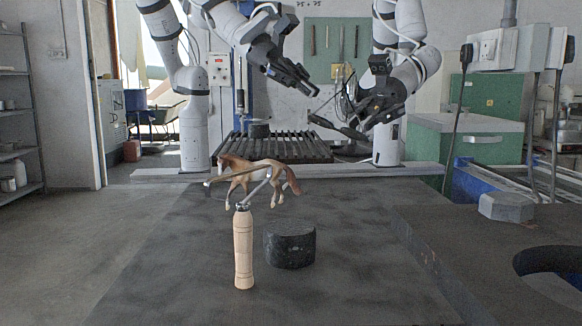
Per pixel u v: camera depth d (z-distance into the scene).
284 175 1.379
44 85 3.962
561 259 0.281
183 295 0.648
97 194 4.075
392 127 1.384
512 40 0.911
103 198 3.941
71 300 2.146
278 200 1.144
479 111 3.420
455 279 0.236
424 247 0.284
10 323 1.946
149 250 0.816
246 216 0.644
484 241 0.285
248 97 3.812
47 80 3.953
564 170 1.335
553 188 0.939
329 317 0.589
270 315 0.594
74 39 3.878
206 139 1.338
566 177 1.340
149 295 0.648
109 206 3.698
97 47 6.568
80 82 3.966
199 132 1.311
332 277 0.706
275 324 0.572
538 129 3.857
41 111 4.015
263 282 0.689
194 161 1.324
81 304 2.108
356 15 3.909
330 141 2.183
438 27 3.956
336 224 0.958
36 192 4.147
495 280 0.231
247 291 0.660
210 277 0.706
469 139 1.771
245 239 0.650
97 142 4.234
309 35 3.919
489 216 0.331
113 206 3.698
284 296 0.645
